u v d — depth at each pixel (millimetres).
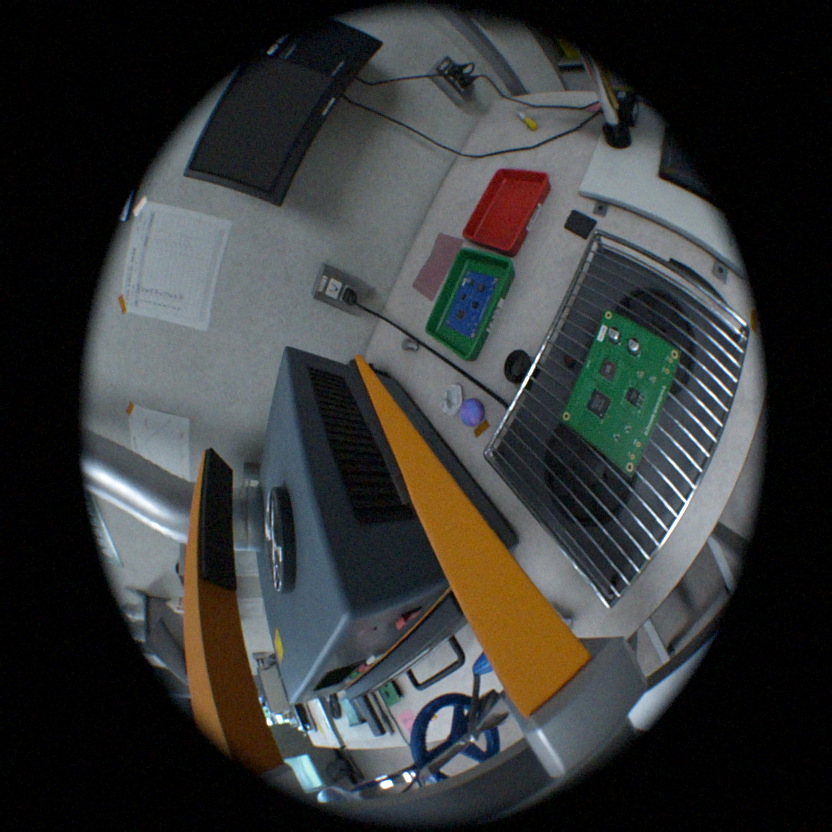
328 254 497
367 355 665
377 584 150
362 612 129
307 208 417
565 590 239
